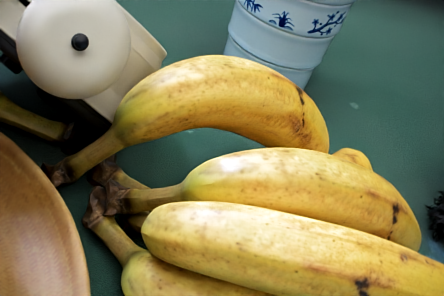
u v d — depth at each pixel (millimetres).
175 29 743
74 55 486
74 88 492
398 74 801
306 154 480
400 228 517
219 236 444
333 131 691
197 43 735
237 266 444
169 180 583
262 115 540
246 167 469
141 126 513
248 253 440
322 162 480
